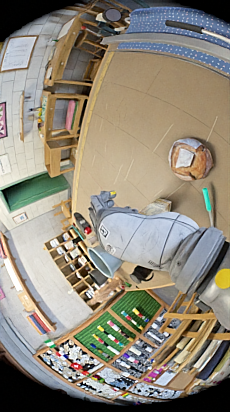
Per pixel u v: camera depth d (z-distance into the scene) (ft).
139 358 4.653
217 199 1.383
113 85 1.657
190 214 1.739
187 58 0.772
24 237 9.193
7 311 4.126
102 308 7.717
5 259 6.684
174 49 0.765
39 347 3.307
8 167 5.556
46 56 2.335
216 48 0.372
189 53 0.703
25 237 9.240
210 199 1.453
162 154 1.697
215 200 1.407
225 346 1.318
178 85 1.083
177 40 0.539
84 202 4.018
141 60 1.128
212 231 0.273
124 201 2.637
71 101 5.121
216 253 0.228
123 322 6.699
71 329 5.862
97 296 3.888
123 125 1.922
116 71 1.469
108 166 2.569
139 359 4.571
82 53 3.303
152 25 0.562
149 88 1.339
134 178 2.224
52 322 5.634
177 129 1.399
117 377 2.657
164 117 1.434
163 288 8.044
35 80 3.150
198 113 1.125
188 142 1.250
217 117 0.997
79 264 9.774
